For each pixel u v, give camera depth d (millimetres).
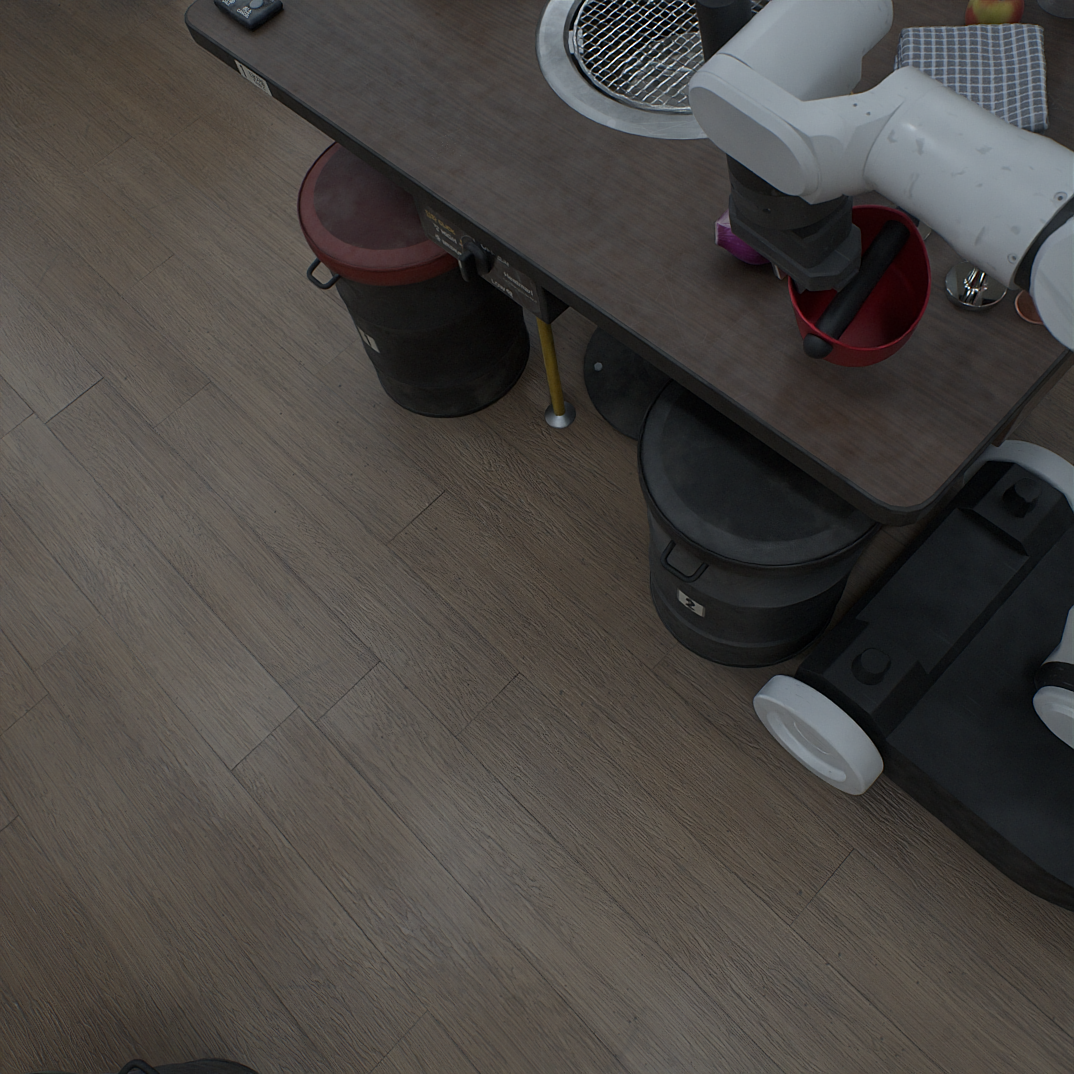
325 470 1814
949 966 1321
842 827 1418
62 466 1897
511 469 1763
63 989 1457
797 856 1408
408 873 1468
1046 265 463
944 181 521
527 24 1216
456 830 1488
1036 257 469
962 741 1289
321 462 1823
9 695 1688
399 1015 1381
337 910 1457
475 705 1572
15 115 2405
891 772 1376
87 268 2133
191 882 1504
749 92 562
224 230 2132
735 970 1353
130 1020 1425
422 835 1491
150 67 2422
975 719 1299
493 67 1188
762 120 559
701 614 1397
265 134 2255
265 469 1833
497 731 1548
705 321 976
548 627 1617
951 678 1327
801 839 1418
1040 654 1327
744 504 1176
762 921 1376
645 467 1230
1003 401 893
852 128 538
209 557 1762
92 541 1810
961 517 1407
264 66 1245
